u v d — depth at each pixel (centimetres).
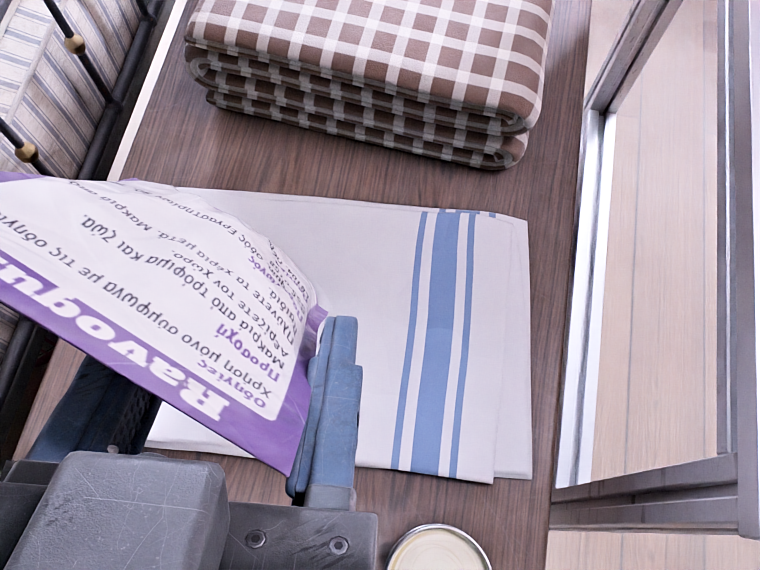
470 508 53.0
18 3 68.9
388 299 58.8
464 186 64.0
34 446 16.0
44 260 15.0
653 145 132.1
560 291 60.1
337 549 13.5
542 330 58.7
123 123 87.1
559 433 88.8
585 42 70.9
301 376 18.7
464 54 55.5
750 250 44.0
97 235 16.9
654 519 53.8
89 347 13.0
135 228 18.2
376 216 62.0
